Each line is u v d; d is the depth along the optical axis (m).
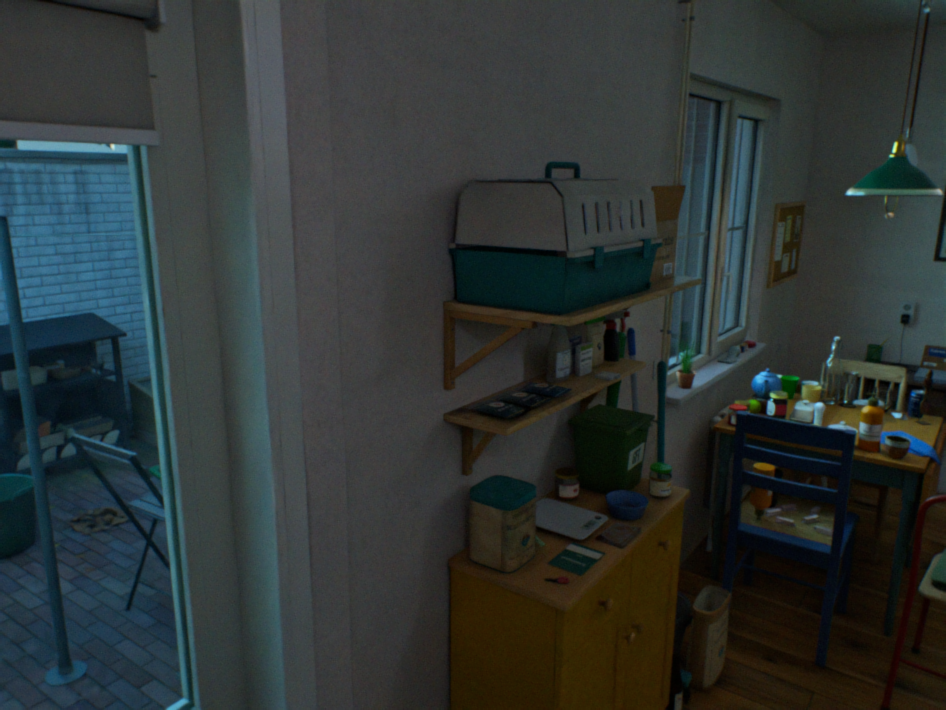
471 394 1.907
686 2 2.566
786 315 4.566
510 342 2.024
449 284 1.764
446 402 1.824
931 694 2.692
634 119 2.444
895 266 4.310
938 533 2.400
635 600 2.109
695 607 2.647
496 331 1.959
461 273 1.718
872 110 4.230
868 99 4.232
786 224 4.190
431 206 1.668
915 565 2.484
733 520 2.948
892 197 4.253
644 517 2.138
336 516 1.419
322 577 1.413
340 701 1.510
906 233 4.246
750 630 3.053
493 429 1.731
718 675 2.750
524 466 2.188
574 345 2.175
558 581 1.790
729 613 3.170
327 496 1.392
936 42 4.001
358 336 1.538
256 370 1.251
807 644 2.967
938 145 4.080
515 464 2.143
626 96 2.372
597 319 2.253
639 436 2.279
